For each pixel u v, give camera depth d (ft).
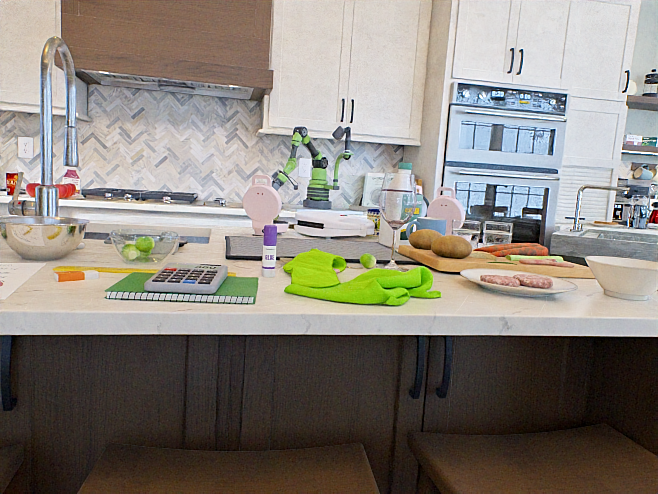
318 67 10.417
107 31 8.854
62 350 3.149
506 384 3.806
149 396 3.291
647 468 3.045
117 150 10.809
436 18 10.501
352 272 3.534
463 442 3.223
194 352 3.282
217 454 2.928
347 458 2.898
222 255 3.903
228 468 2.799
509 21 10.026
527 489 2.783
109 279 2.817
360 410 3.599
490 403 3.800
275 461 2.888
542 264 3.943
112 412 3.258
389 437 3.671
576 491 2.815
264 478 2.724
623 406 3.659
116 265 3.231
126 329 2.222
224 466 2.815
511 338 3.764
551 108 10.357
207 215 9.421
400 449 3.668
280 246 4.502
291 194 11.659
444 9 10.133
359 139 10.743
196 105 11.007
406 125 10.943
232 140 11.249
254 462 2.872
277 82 10.266
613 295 3.273
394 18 10.596
